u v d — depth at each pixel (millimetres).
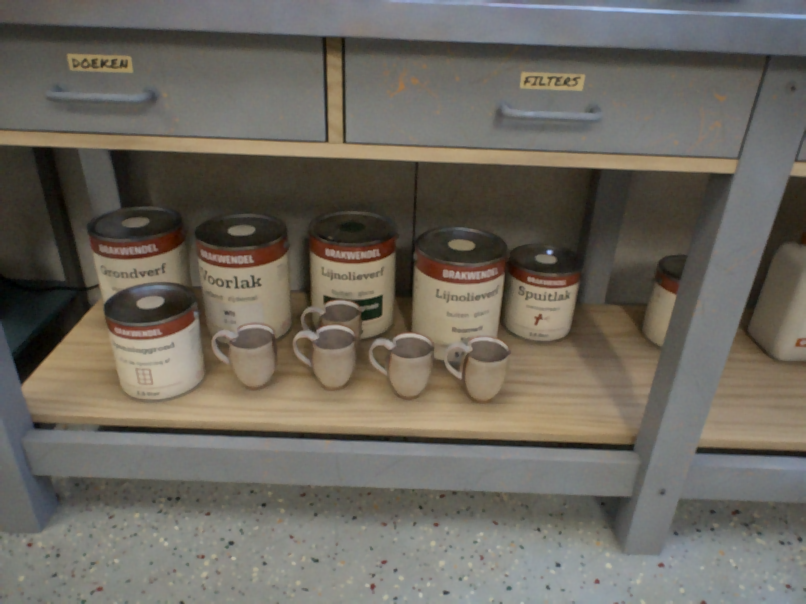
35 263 1634
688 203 1532
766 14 687
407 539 1172
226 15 692
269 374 1172
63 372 1214
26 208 1561
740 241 856
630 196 1525
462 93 769
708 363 953
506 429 1116
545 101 773
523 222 1561
